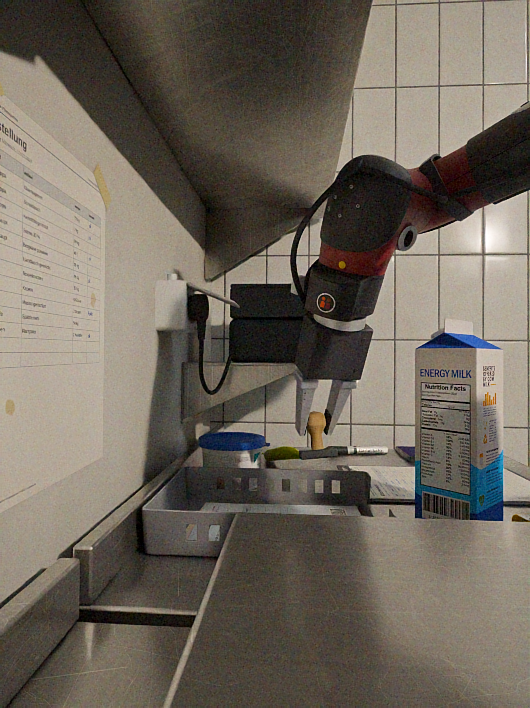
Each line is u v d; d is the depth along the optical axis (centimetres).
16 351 35.0
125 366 57.7
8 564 34.4
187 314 71.0
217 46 50.8
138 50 51.6
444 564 25.9
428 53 114.1
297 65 53.9
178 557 49.6
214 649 18.2
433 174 57.9
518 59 112.5
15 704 28.5
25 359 36.1
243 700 15.5
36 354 37.7
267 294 86.1
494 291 111.8
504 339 111.4
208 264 106.2
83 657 33.0
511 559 26.6
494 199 56.7
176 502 63.3
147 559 49.0
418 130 113.8
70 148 43.2
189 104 62.5
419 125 113.8
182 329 69.8
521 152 51.5
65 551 42.9
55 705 28.4
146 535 49.8
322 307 53.9
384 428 112.9
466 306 112.1
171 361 79.1
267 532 30.4
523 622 20.3
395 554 27.2
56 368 40.8
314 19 46.6
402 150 114.0
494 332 111.6
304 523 32.1
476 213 112.4
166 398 76.2
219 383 79.9
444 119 113.5
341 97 60.5
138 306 62.3
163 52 51.9
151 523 49.7
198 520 49.3
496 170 53.9
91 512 48.4
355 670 17.0
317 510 62.9
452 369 58.3
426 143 113.6
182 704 15.3
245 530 30.7
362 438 113.2
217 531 55.0
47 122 39.2
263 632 19.3
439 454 59.3
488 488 58.0
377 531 30.8
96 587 40.7
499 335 111.5
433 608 21.3
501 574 24.8
